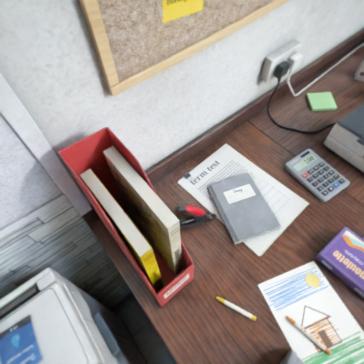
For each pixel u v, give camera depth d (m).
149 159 0.747
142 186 0.475
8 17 0.364
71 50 0.434
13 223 0.571
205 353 0.585
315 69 1.023
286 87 0.966
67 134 0.526
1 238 0.581
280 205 0.761
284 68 0.787
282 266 0.675
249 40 0.696
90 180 0.513
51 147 0.504
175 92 0.640
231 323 0.612
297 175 0.795
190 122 0.758
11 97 0.408
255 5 0.615
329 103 0.957
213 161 0.846
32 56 0.407
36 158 0.506
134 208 0.599
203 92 0.709
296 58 0.804
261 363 0.576
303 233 0.719
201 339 0.597
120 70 0.496
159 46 0.517
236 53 0.695
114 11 0.427
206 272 0.669
